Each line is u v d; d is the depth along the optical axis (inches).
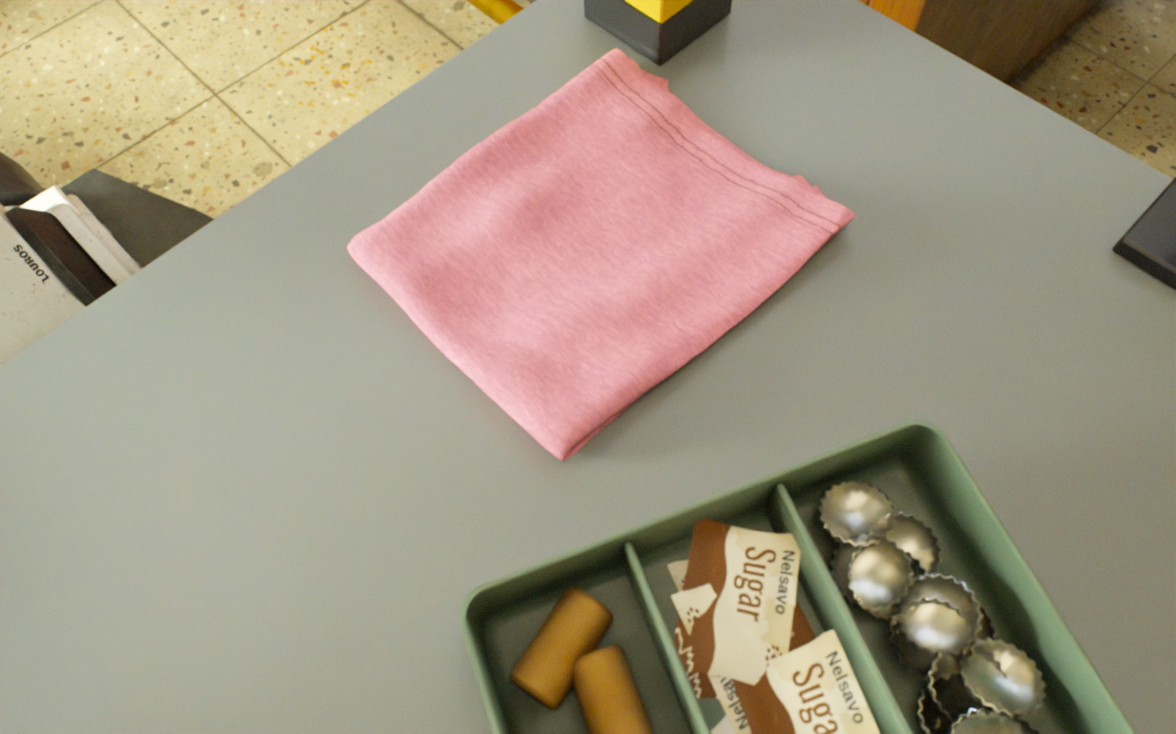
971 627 13.21
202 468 16.13
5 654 14.64
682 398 16.45
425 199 18.41
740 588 13.56
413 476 15.90
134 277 18.28
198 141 59.90
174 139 60.07
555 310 17.00
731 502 14.00
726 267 17.36
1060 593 14.48
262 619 14.76
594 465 15.87
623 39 20.91
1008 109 19.61
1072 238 17.87
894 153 19.12
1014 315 17.05
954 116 19.56
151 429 16.56
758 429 16.09
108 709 14.16
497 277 17.64
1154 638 14.09
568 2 21.84
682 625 13.52
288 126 60.26
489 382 16.20
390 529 15.43
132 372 17.17
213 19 65.82
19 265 25.27
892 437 14.26
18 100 62.47
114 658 14.54
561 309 16.98
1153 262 17.08
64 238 26.40
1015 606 13.56
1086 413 16.00
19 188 41.24
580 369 16.23
